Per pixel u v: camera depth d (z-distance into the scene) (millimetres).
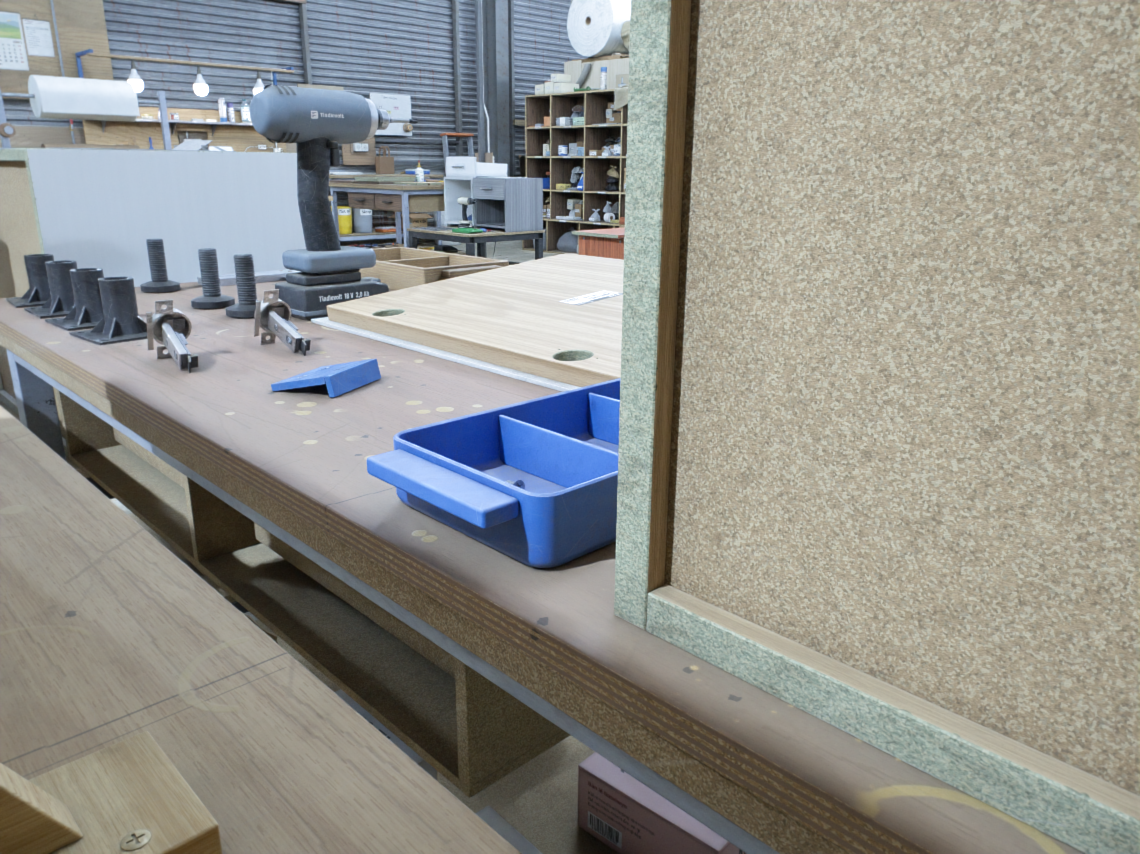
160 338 818
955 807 254
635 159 303
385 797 284
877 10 243
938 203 242
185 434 616
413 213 10377
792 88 267
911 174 246
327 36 9464
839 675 289
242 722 321
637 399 326
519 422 508
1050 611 242
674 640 338
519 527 397
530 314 896
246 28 8863
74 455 1193
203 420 627
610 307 905
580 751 1181
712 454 320
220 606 405
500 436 523
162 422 648
